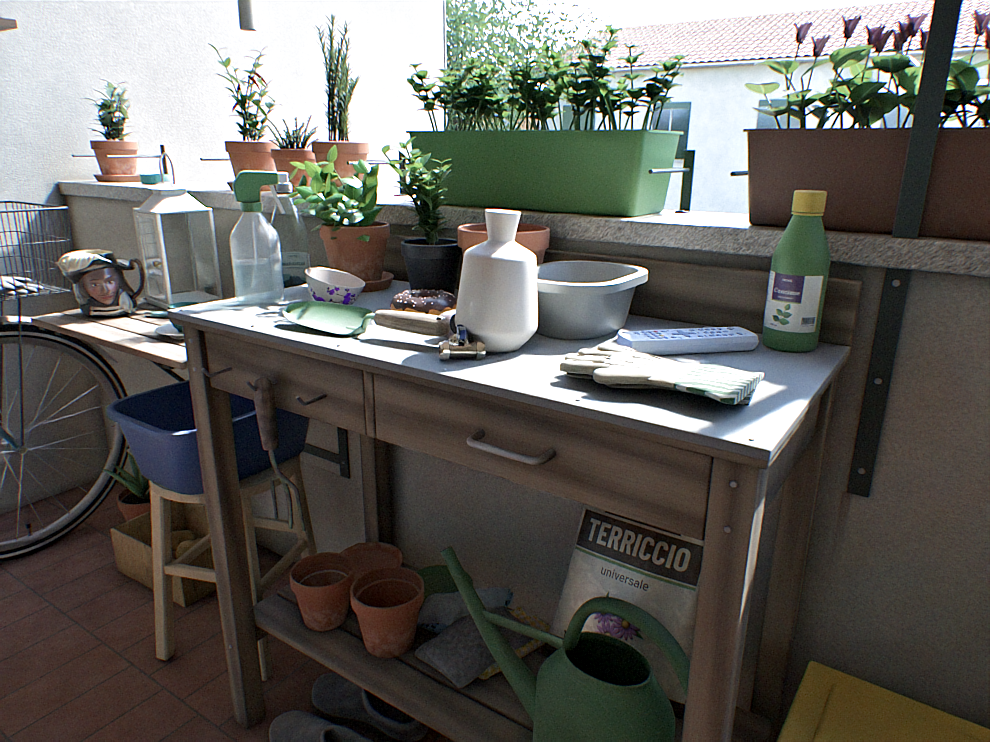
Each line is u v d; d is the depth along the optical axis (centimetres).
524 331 90.2
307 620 132.1
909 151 90.0
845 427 103.4
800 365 88.4
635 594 115.4
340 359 93.5
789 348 93.6
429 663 122.9
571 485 79.8
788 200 102.3
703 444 66.8
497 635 109.6
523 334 90.3
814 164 98.7
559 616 124.6
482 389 80.6
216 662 156.8
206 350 115.7
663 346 91.2
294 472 152.5
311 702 145.8
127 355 220.0
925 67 86.9
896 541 103.3
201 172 253.5
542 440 80.6
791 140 99.3
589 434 76.7
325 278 118.9
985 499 95.5
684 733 78.4
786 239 91.6
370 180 119.1
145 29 228.4
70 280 152.3
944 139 89.3
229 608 130.7
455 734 109.4
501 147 126.6
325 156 155.8
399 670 122.6
